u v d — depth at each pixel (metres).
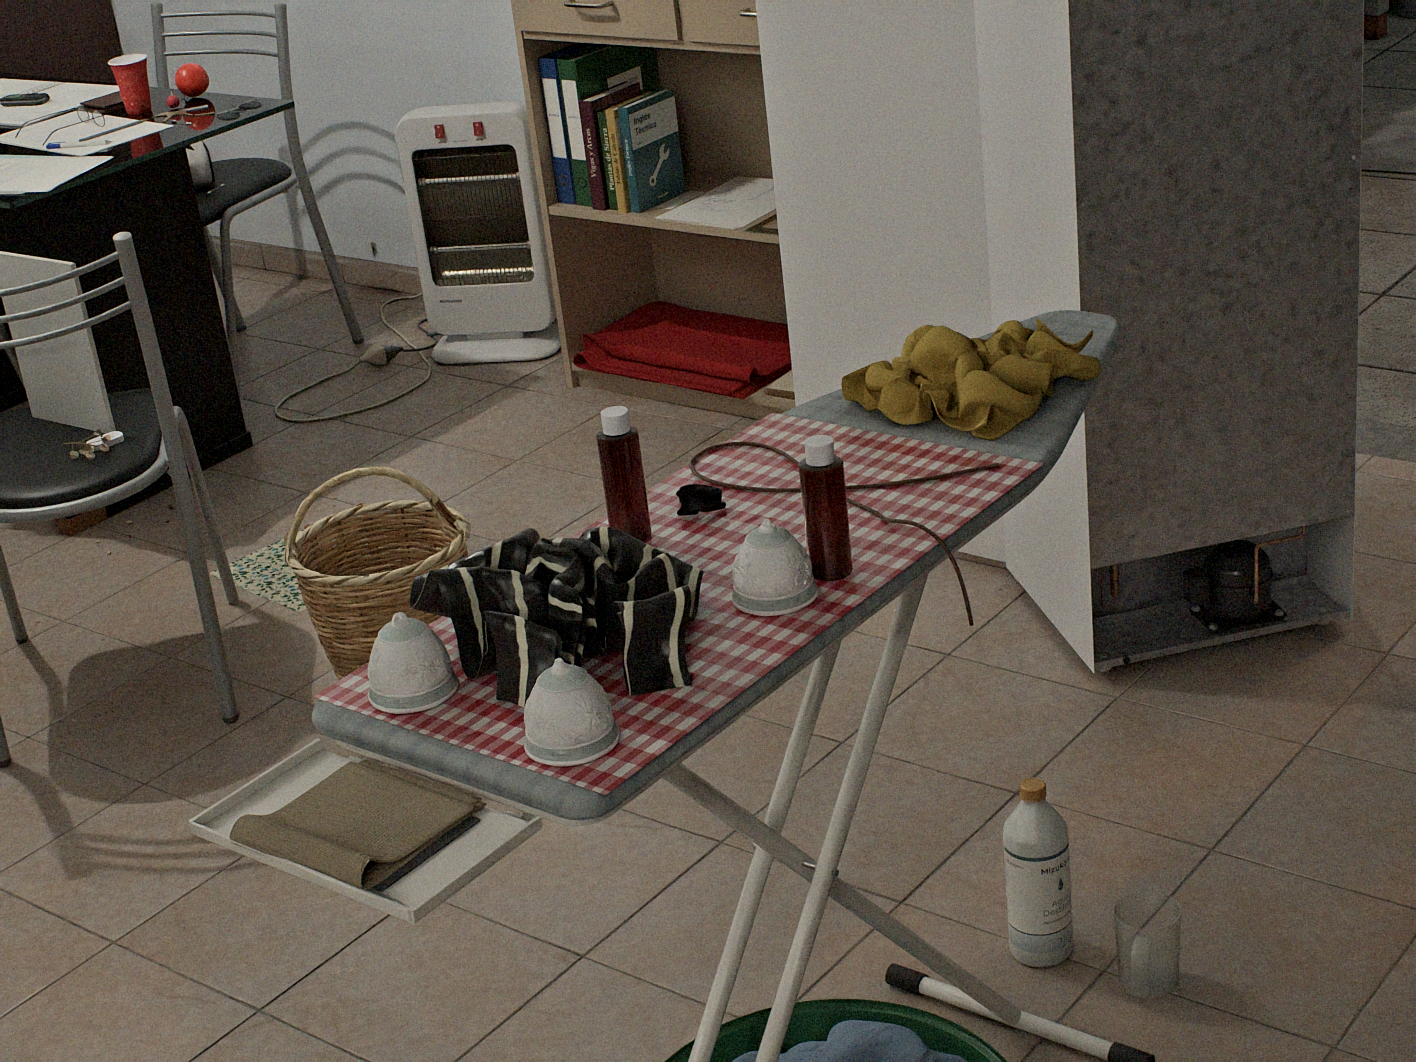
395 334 5.330
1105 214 3.134
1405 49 6.701
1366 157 5.749
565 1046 2.785
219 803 1.765
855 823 3.174
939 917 2.946
